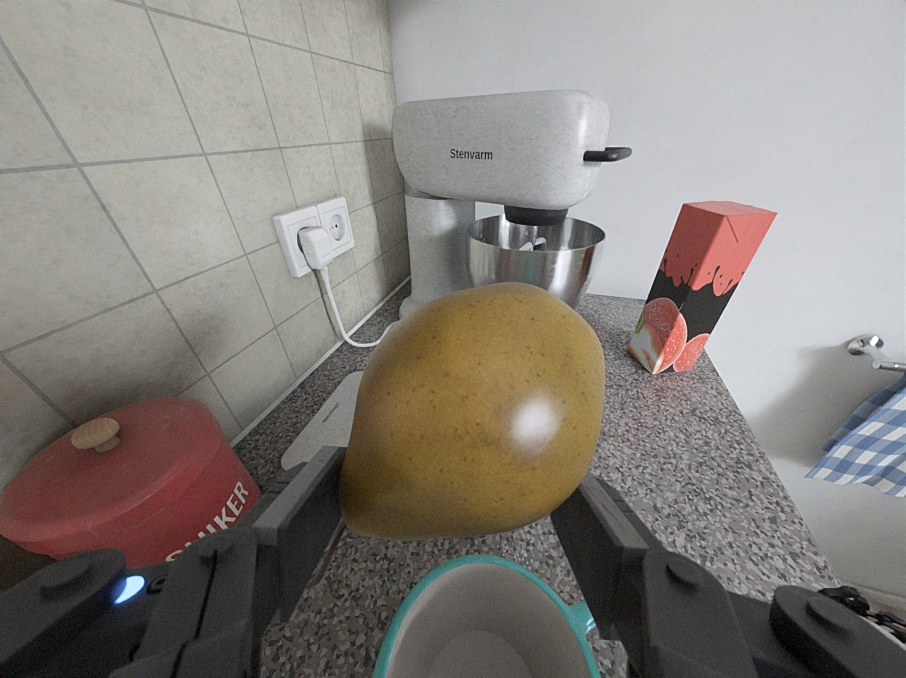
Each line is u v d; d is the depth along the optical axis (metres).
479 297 0.074
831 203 0.508
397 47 0.568
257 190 0.361
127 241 0.258
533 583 0.173
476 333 0.065
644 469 0.346
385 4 0.530
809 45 0.428
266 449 0.377
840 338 0.608
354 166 0.521
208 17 0.288
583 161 0.348
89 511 0.176
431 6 0.523
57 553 0.177
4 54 0.190
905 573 0.875
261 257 0.380
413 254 0.561
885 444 0.615
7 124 0.195
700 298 0.403
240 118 0.330
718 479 0.335
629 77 0.498
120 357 0.266
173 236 0.289
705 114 0.495
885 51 0.412
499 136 0.367
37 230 0.213
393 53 0.574
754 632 0.050
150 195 0.268
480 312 0.068
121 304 0.261
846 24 0.410
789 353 0.651
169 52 0.265
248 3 0.319
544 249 0.514
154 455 0.203
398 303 0.682
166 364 0.300
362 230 0.571
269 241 0.388
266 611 0.059
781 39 0.432
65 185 0.221
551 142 0.340
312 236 0.410
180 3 0.267
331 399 0.419
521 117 0.345
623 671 0.219
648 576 0.054
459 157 0.410
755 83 0.462
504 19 0.505
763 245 0.565
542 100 0.330
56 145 0.214
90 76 0.224
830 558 0.928
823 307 0.589
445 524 0.068
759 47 0.442
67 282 0.230
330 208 0.465
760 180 0.518
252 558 0.053
